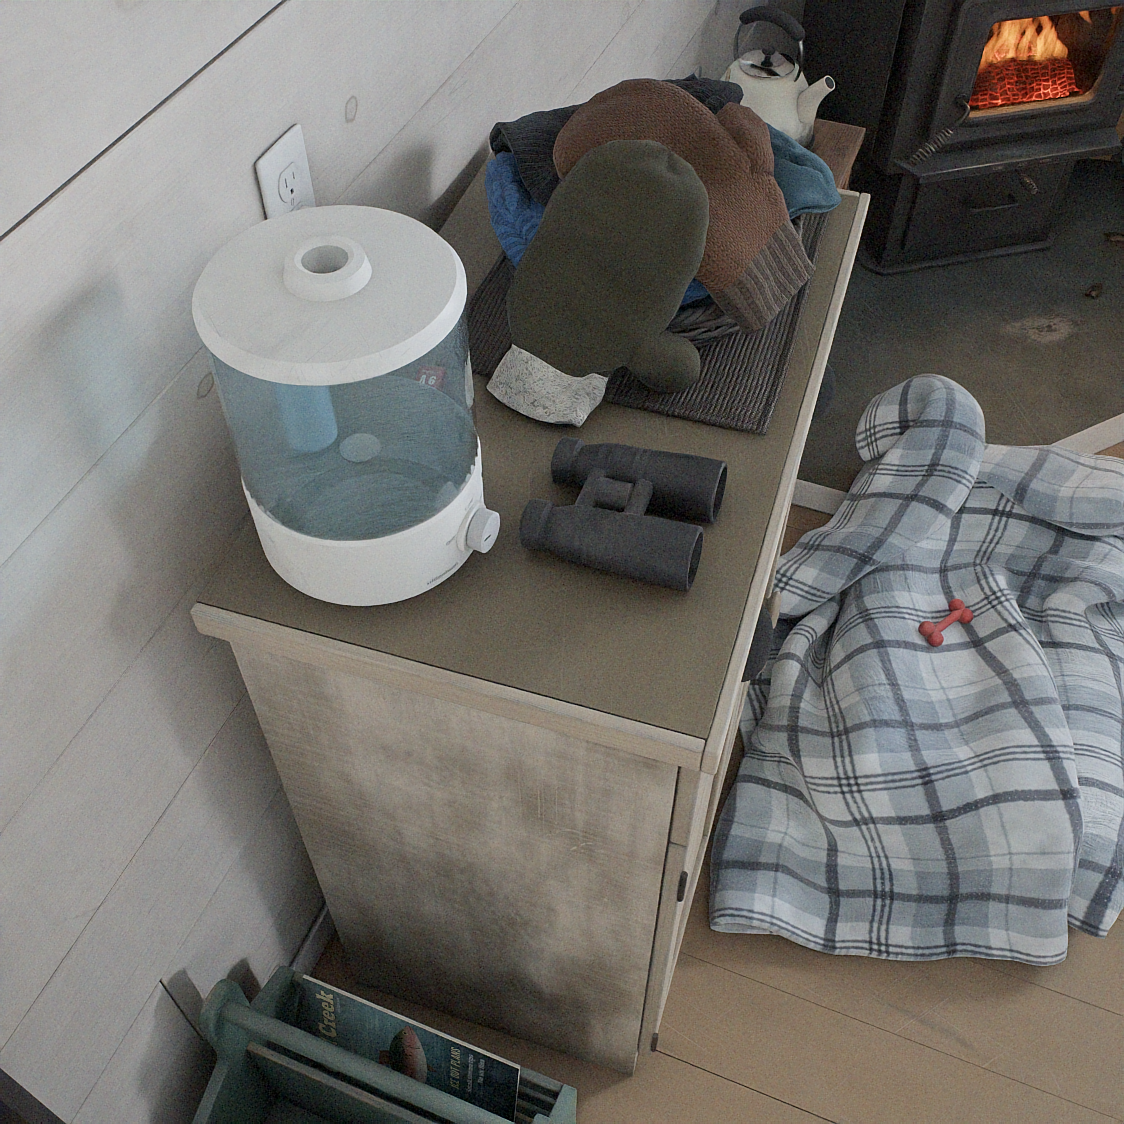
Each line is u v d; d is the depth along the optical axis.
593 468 0.992
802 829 1.762
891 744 1.690
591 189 0.995
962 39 2.180
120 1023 1.182
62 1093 1.115
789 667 1.847
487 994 1.491
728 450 1.060
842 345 2.470
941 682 1.782
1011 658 1.783
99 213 0.820
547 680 0.901
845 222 1.285
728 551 0.984
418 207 1.286
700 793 1.015
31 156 0.747
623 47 1.790
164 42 0.832
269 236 0.837
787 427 1.079
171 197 0.888
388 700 1.003
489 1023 1.577
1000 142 2.419
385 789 1.136
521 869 1.175
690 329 1.150
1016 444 2.279
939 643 1.810
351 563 0.893
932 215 2.524
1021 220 2.598
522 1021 1.527
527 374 1.061
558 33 1.524
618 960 1.272
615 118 1.063
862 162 2.610
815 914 1.669
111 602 0.963
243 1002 1.293
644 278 1.026
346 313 0.778
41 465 0.838
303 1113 1.471
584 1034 1.489
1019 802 1.624
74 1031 1.103
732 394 1.102
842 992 1.624
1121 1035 1.585
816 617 1.917
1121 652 1.838
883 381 2.398
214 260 0.821
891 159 2.384
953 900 1.680
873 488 1.974
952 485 1.907
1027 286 2.596
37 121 0.743
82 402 0.860
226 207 0.957
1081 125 2.437
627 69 1.839
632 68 1.861
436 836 1.180
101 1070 1.173
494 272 1.223
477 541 0.928
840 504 2.191
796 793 1.779
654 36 1.923
